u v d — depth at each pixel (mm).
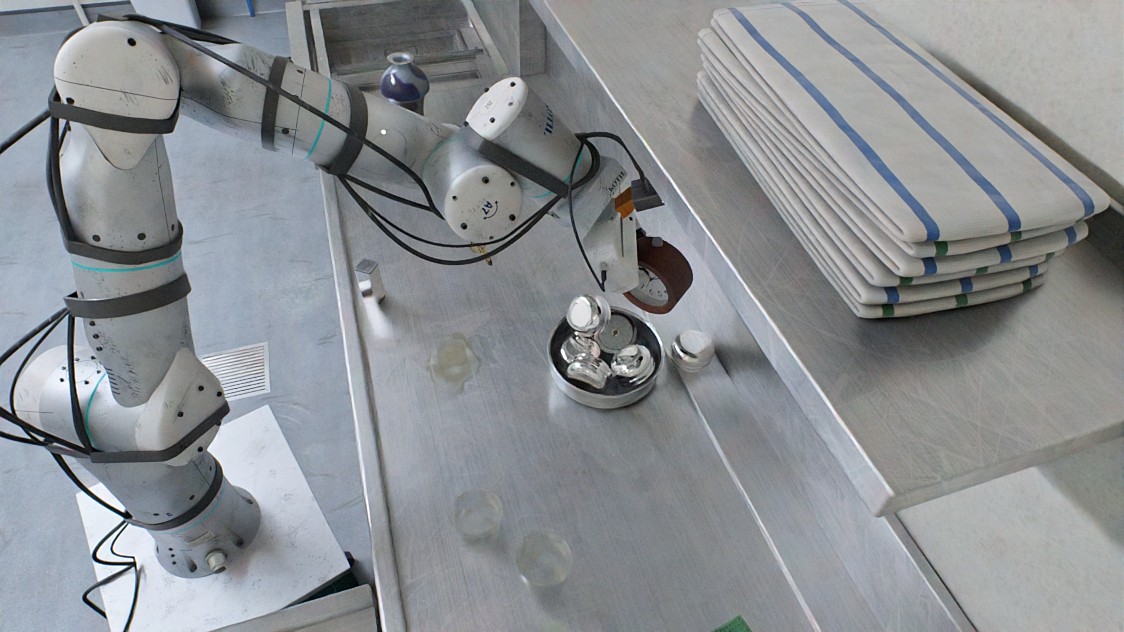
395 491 1023
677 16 798
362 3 2176
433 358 1199
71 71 621
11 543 1814
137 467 881
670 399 1156
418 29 2278
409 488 1027
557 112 1745
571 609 914
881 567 873
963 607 777
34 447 2011
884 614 889
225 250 2615
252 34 3825
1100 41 511
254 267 2557
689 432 1112
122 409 780
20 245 2595
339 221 1425
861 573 919
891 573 856
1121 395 436
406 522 990
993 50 596
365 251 1381
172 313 770
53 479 1944
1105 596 603
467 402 1137
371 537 961
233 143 3100
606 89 680
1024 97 578
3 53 3583
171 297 757
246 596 1044
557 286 1332
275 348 2296
